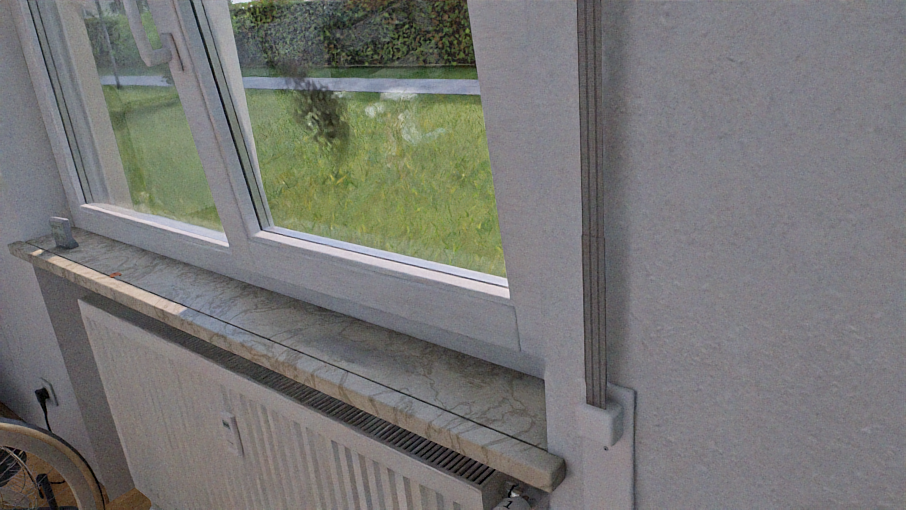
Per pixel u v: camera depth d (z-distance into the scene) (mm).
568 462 802
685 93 573
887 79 480
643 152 614
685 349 653
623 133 621
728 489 674
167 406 1591
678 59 568
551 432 803
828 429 590
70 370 1959
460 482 975
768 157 548
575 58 627
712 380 646
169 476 1740
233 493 1522
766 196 559
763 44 523
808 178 534
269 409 1271
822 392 582
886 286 524
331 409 1176
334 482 1205
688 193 600
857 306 542
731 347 622
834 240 537
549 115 664
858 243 526
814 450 604
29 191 1804
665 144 599
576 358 742
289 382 1271
